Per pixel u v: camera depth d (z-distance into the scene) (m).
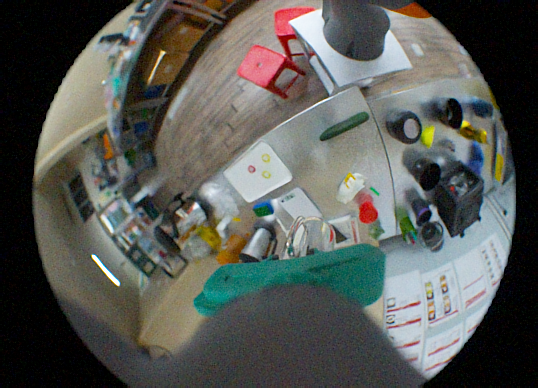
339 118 0.393
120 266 2.651
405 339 0.169
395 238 0.646
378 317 0.316
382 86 0.666
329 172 0.523
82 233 1.099
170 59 0.639
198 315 0.938
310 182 0.578
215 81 1.075
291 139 0.498
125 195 2.979
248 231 0.955
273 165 0.586
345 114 0.376
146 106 1.063
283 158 0.556
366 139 0.396
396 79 0.558
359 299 0.085
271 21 0.543
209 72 1.014
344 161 0.475
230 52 0.835
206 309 0.087
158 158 2.190
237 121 1.312
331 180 0.539
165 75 0.804
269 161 0.581
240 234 1.020
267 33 0.649
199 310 0.086
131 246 2.636
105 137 1.104
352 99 0.336
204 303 0.097
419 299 0.276
